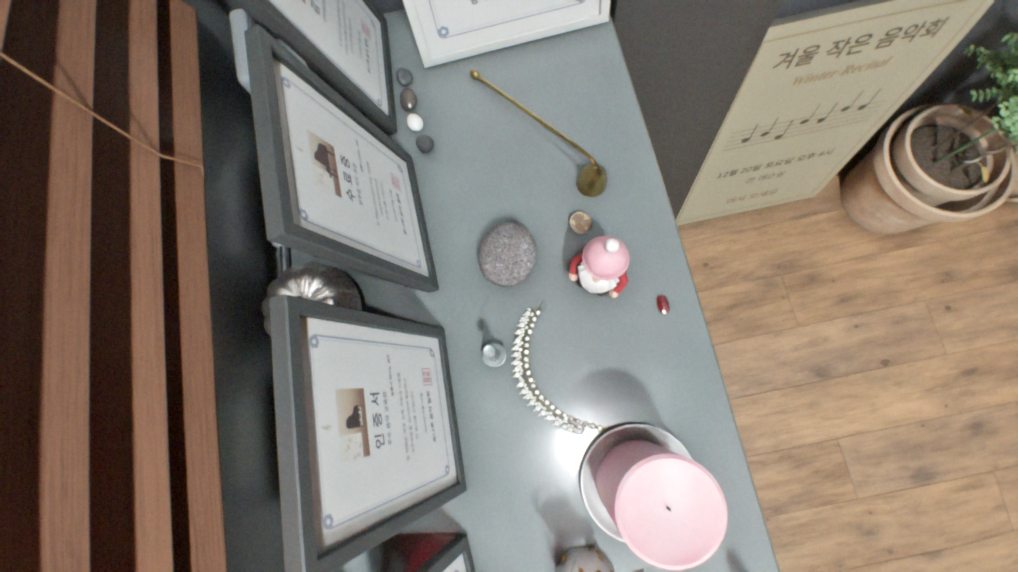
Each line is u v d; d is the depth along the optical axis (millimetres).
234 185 440
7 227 205
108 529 220
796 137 938
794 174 1077
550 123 486
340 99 372
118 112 279
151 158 287
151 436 245
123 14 298
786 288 1163
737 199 1141
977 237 1151
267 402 419
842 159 1053
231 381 375
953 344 1102
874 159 1031
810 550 1032
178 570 248
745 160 984
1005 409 1061
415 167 487
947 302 1124
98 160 263
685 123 793
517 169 477
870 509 1040
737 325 1153
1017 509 1013
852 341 1122
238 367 388
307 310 266
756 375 1123
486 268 427
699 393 415
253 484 374
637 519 301
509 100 474
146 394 249
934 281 1137
